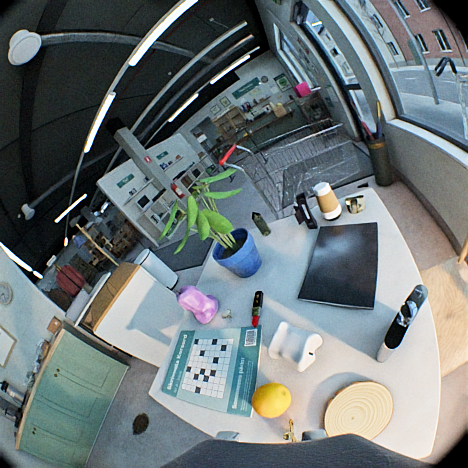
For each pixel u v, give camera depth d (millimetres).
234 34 2721
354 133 1933
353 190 1454
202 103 8700
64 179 3039
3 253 997
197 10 1326
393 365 136
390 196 1073
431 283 292
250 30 2732
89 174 5482
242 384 275
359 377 164
